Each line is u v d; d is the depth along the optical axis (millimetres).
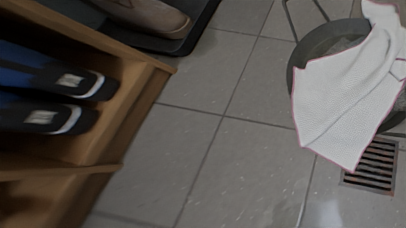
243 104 332
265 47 373
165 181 288
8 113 199
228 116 324
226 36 382
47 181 241
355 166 294
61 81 229
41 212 229
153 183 287
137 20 321
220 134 313
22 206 231
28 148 255
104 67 298
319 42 372
